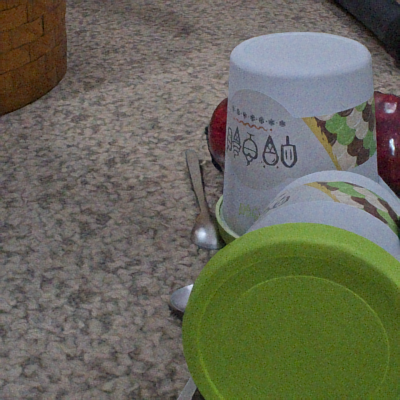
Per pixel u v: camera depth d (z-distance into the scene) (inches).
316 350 14.30
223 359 14.96
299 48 20.33
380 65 35.43
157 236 22.81
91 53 37.56
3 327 19.11
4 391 17.03
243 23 41.43
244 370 14.92
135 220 23.63
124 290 20.48
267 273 14.02
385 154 23.13
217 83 33.53
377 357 13.99
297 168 19.51
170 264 21.52
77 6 45.51
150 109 31.15
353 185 17.13
